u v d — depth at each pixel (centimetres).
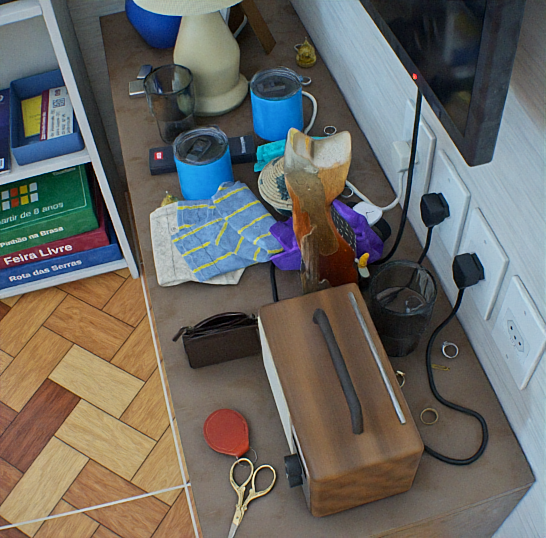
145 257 103.2
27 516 136.1
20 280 161.9
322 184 78.0
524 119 64.0
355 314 79.3
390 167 108.2
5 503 137.9
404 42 62.9
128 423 148.1
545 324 69.5
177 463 142.1
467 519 84.5
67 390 153.5
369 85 107.7
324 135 116.6
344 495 73.9
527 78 61.3
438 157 85.5
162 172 112.8
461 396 87.0
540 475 78.9
